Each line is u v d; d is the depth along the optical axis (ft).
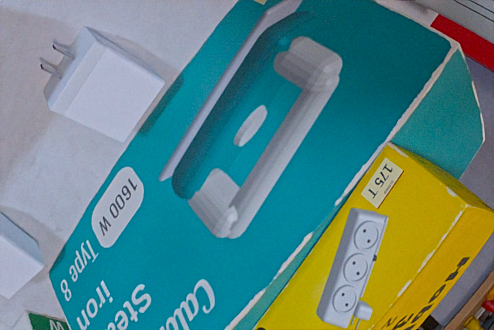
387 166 0.602
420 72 0.618
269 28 0.823
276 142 0.728
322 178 0.661
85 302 0.887
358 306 0.593
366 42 0.689
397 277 0.563
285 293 0.676
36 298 1.037
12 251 0.803
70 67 0.709
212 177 0.782
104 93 0.753
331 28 0.738
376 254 0.589
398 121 0.617
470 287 4.572
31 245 0.889
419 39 0.634
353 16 0.720
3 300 0.964
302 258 0.666
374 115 0.642
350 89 0.679
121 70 0.748
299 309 0.653
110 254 0.881
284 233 0.668
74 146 0.878
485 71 5.315
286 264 0.650
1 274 0.812
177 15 0.849
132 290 0.812
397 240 0.573
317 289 0.640
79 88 0.715
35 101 0.763
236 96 0.812
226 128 0.801
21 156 0.805
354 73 0.684
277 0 0.838
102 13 0.749
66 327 1.128
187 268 0.751
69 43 0.742
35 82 0.741
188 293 0.732
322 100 0.703
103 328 0.830
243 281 0.680
